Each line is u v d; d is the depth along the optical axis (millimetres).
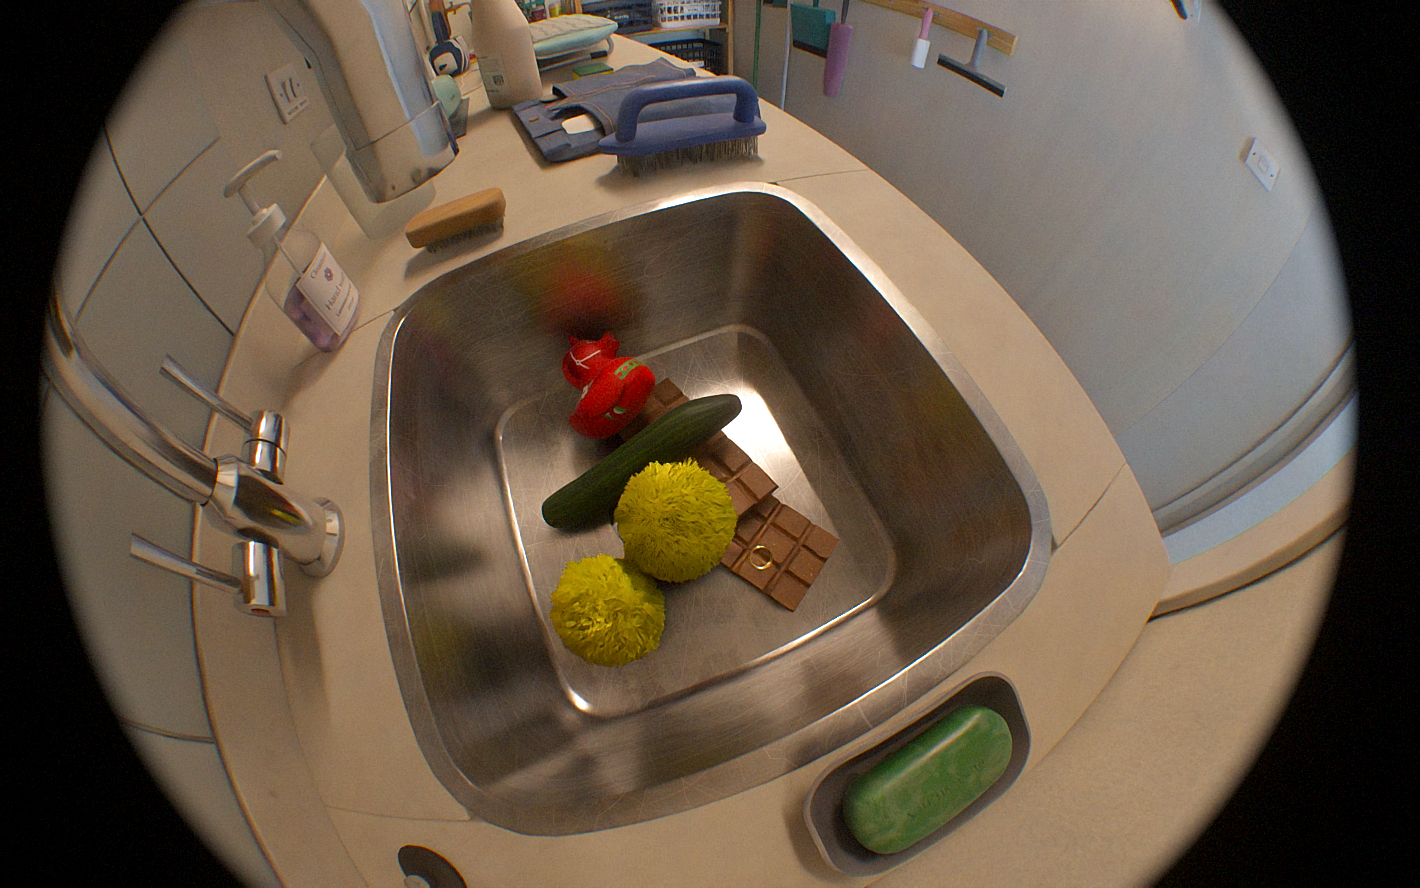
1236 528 301
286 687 122
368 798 97
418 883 61
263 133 187
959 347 235
